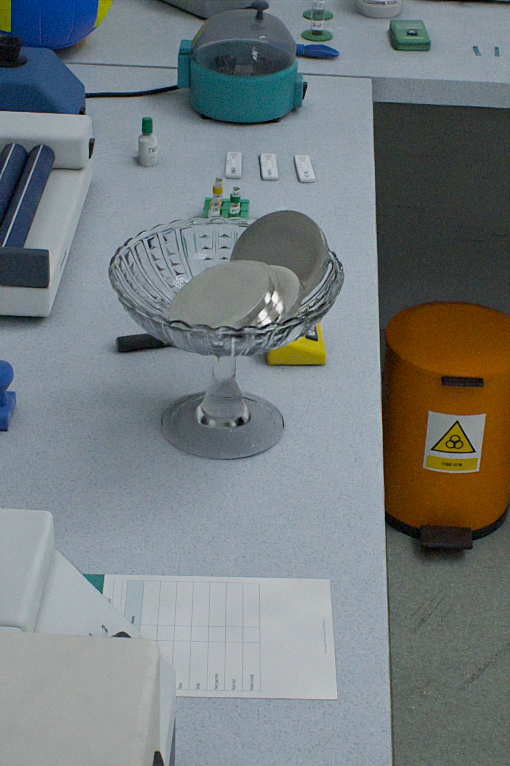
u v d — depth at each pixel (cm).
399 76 239.7
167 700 114.0
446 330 283.7
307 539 146.7
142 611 137.6
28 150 197.7
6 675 57.8
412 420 283.9
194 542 145.8
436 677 264.7
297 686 130.6
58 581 110.0
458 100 240.9
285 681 131.0
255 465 156.0
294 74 223.6
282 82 221.4
